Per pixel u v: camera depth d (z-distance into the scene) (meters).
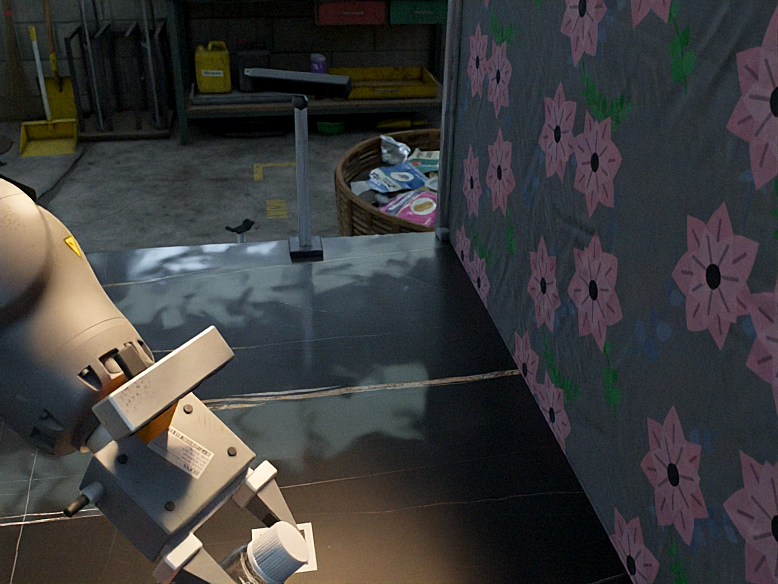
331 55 4.564
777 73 0.500
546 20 0.890
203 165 3.860
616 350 0.772
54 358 0.461
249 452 0.512
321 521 0.829
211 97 4.067
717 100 0.570
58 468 0.887
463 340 1.143
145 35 3.975
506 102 1.054
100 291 0.515
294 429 0.960
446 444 0.942
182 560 0.450
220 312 1.194
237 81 4.437
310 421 0.974
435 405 1.008
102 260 1.332
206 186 3.625
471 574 0.772
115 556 0.779
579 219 0.841
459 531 0.822
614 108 0.738
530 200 0.989
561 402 0.931
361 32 4.522
